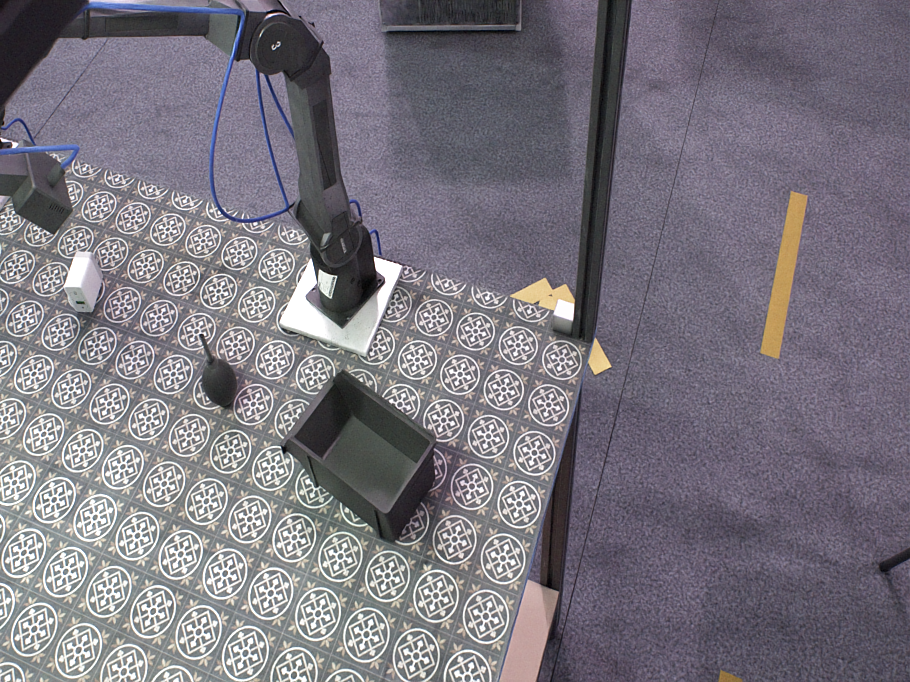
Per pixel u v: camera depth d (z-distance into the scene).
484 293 1.293
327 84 1.026
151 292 1.321
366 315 1.269
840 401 2.224
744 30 2.940
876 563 2.012
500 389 1.210
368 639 1.046
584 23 2.993
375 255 1.337
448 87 2.863
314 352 1.254
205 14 0.884
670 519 2.086
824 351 2.300
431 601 1.065
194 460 1.175
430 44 2.973
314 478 1.133
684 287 2.422
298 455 1.124
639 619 1.971
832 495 2.099
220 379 1.160
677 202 2.576
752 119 2.732
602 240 1.099
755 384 2.260
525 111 2.793
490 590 1.069
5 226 1.400
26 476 1.174
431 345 1.251
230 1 0.889
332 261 1.175
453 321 1.270
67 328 1.294
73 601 1.085
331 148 1.085
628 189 2.610
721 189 2.594
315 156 1.077
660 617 1.971
